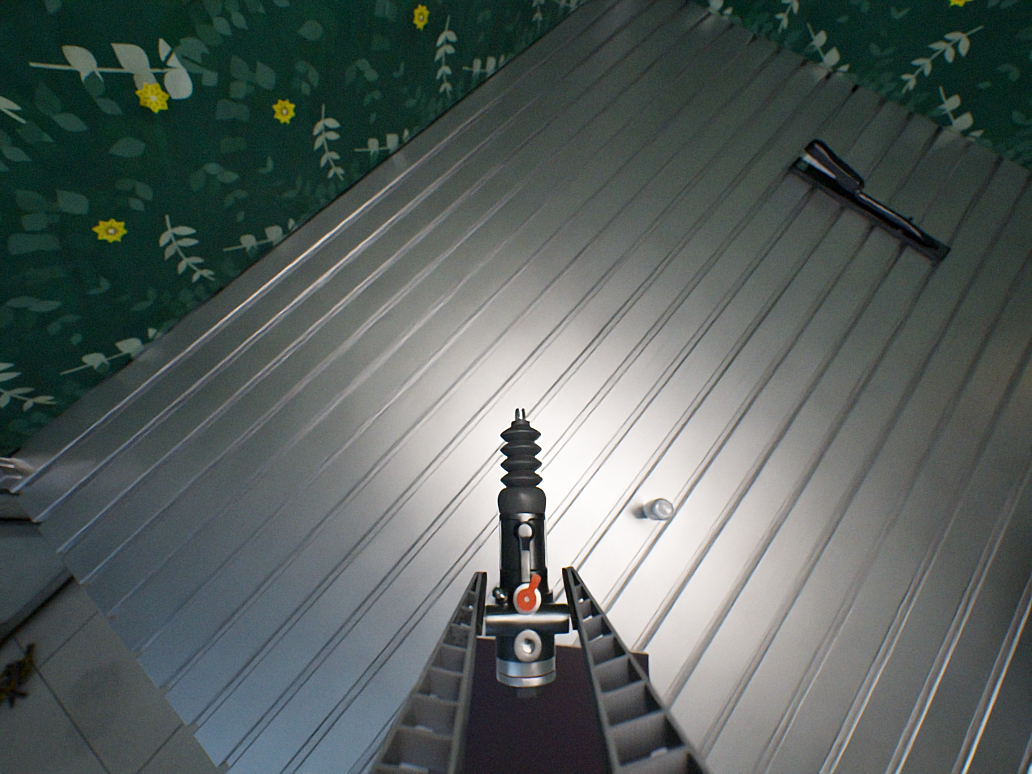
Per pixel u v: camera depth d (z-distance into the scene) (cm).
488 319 56.3
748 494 48.9
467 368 54.0
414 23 55.3
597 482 49.2
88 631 113.8
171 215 47.2
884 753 40.8
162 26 37.1
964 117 66.2
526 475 17.9
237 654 43.2
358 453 50.2
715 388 53.2
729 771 40.2
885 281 58.7
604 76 73.4
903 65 66.5
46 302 43.3
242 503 48.2
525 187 63.9
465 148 66.4
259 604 44.7
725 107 71.5
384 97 58.8
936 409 52.5
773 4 71.5
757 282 58.5
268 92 47.0
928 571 46.3
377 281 58.2
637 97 70.5
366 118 58.6
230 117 45.6
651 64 73.6
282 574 45.7
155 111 40.4
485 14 63.2
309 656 43.2
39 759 104.4
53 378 48.4
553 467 49.8
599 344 55.2
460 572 45.9
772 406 52.5
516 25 69.4
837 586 45.7
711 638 44.0
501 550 17.6
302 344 56.2
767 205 63.0
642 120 68.7
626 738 10.5
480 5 61.5
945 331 56.4
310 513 47.9
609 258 59.7
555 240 60.7
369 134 60.7
